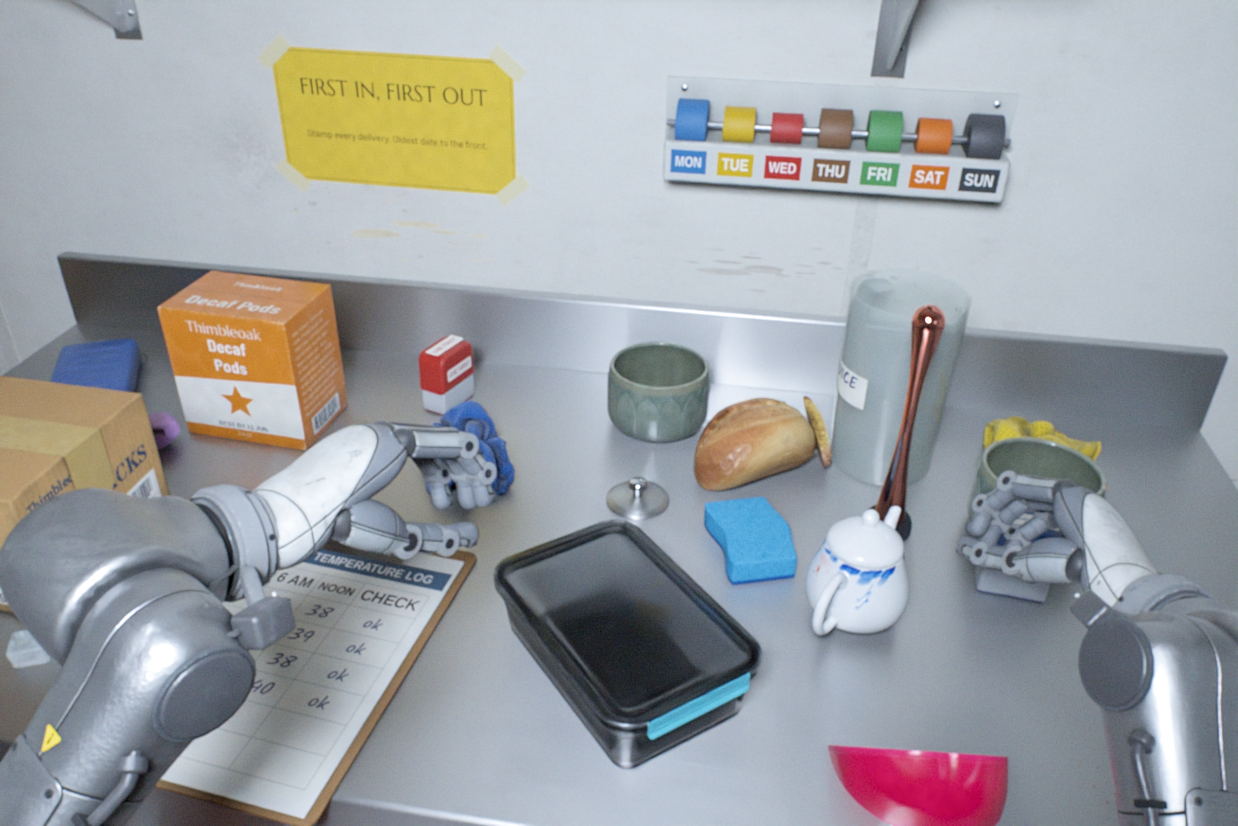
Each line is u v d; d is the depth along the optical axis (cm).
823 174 106.9
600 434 115.7
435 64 114.1
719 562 96.2
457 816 71.7
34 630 46.9
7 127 128.1
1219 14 98.2
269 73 118.2
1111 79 102.9
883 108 107.9
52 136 127.6
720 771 75.3
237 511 53.4
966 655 86.0
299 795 72.2
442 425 111.6
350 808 73.0
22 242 137.0
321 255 129.9
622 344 125.7
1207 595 62.2
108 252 135.4
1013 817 72.1
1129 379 116.5
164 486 102.2
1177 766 50.2
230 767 74.2
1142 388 116.8
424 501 104.1
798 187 108.2
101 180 129.7
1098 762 76.4
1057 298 116.0
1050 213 111.1
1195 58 100.6
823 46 106.1
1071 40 101.7
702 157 108.2
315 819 70.9
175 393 122.6
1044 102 105.2
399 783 74.0
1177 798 49.8
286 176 124.6
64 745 43.6
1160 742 50.9
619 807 72.4
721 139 108.6
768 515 98.3
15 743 44.9
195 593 46.5
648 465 110.4
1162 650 51.9
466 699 81.0
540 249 124.1
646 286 124.2
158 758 44.9
